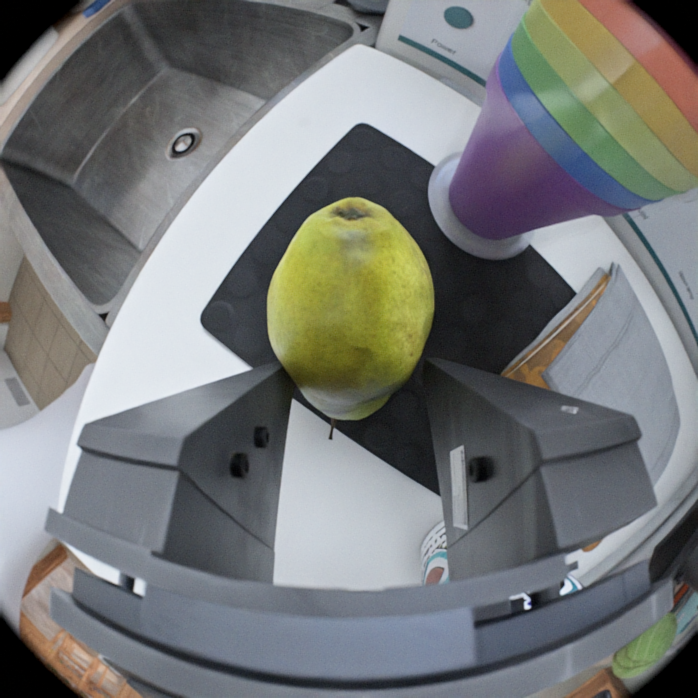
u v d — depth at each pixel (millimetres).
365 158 154
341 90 152
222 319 156
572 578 87
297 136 154
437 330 160
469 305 160
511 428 53
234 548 58
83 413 159
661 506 181
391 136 155
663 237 149
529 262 159
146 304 157
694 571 104
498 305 160
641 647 162
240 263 155
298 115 153
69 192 403
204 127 447
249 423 77
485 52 132
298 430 163
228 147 210
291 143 154
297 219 155
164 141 445
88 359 1062
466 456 77
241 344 157
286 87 208
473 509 68
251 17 232
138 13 212
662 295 187
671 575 128
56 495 582
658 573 137
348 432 162
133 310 157
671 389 163
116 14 177
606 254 163
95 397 158
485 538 59
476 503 67
